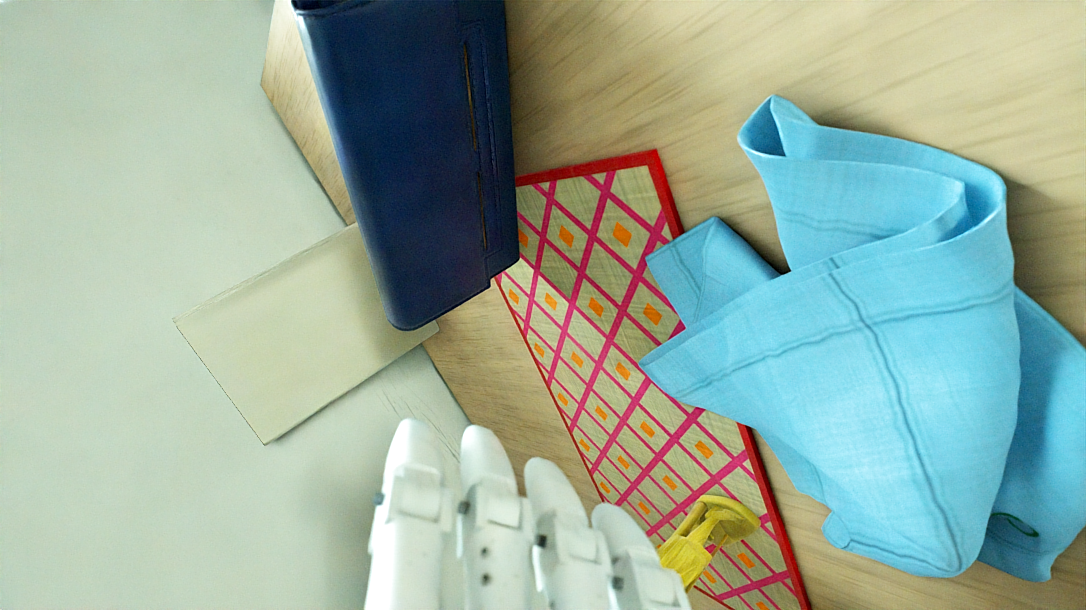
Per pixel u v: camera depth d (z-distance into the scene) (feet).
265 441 1.909
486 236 1.247
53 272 2.031
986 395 0.656
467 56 0.975
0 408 1.937
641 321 1.172
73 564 1.992
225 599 2.189
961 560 0.702
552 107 1.042
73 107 2.095
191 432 2.182
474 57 0.983
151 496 2.109
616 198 1.026
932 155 0.618
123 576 2.053
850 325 0.759
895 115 0.629
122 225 2.135
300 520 2.330
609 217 1.069
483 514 0.435
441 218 1.117
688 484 1.391
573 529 0.467
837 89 0.659
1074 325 0.609
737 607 1.555
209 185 2.276
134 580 2.066
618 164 0.975
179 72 2.260
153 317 2.156
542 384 1.763
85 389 2.046
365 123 0.906
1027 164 0.565
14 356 1.964
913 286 0.662
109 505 2.050
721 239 0.863
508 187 1.224
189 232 2.232
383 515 0.405
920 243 0.625
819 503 1.081
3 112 2.003
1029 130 0.549
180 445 2.163
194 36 2.294
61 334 2.027
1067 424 0.633
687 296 1.009
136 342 2.126
